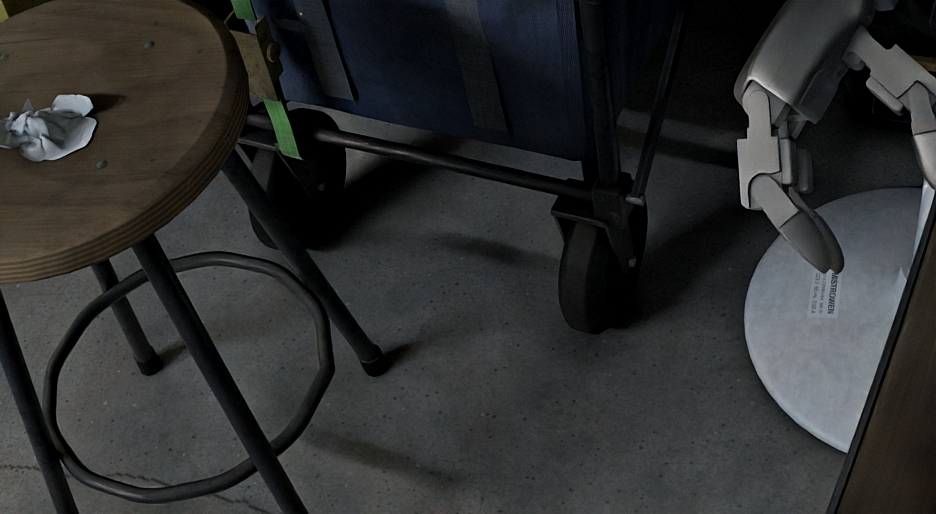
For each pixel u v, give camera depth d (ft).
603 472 4.667
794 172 2.230
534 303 5.207
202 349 3.736
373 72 4.654
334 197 5.578
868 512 1.179
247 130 5.094
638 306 5.119
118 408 5.179
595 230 4.646
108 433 5.106
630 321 5.078
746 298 4.995
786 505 4.463
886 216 5.064
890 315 4.696
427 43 4.435
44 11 3.838
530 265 5.335
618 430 4.770
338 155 5.523
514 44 4.212
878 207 5.117
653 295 5.142
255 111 5.060
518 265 5.345
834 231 5.062
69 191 3.297
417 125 4.815
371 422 4.958
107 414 5.168
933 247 1.363
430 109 4.715
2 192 3.338
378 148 4.819
